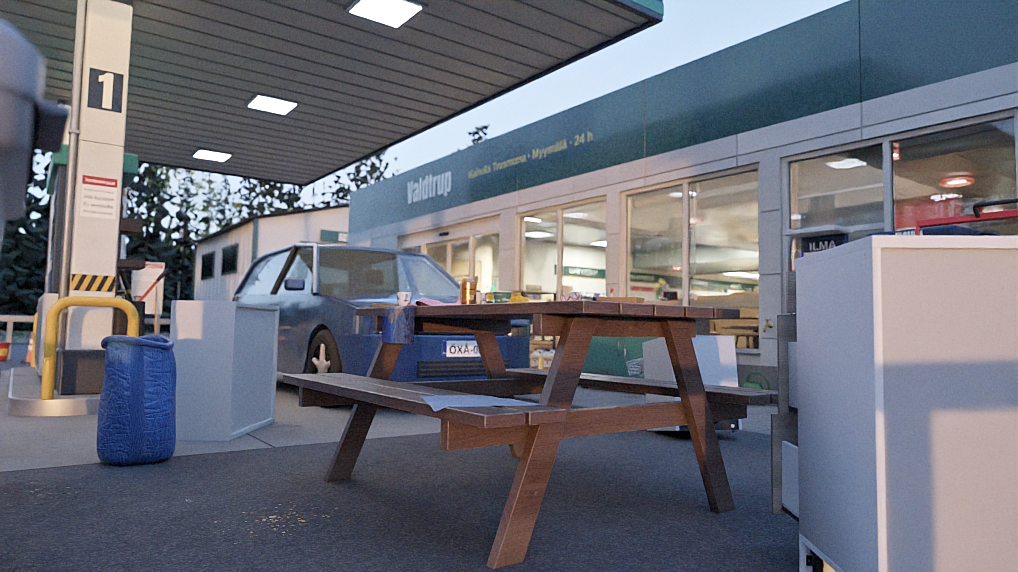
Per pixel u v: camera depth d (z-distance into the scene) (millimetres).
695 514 2316
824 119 5830
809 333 1686
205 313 3639
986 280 1330
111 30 4916
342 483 2674
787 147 6099
